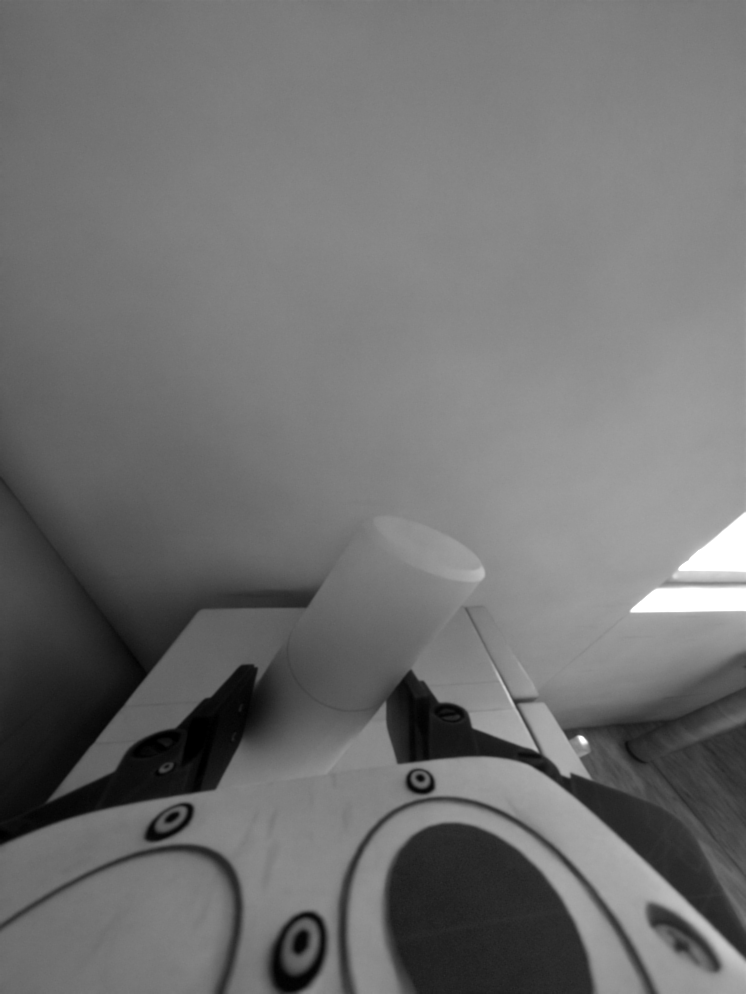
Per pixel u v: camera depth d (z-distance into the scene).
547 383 0.222
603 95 0.139
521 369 0.214
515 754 0.062
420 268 0.171
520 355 0.208
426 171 0.148
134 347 0.180
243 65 0.123
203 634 0.242
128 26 0.115
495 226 0.164
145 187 0.141
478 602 0.402
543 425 0.244
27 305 0.163
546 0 0.122
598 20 0.126
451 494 0.279
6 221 0.143
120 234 0.150
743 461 0.294
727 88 0.142
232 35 0.119
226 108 0.129
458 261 0.171
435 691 0.214
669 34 0.130
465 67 0.130
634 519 0.330
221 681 0.204
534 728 0.197
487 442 0.248
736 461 0.293
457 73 0.130
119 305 0.167
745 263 0.188
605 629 0.498
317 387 0.206
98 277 0.159
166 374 0.191
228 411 0.210
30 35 0.114
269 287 0.169
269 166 0.141
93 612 0.320
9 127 0.126
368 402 0.216
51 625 0.275
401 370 0.205
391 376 0.207
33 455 0.214
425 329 0.191
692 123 0.147
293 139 0.137
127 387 0.193
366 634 0.073
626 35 0.129
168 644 0.383
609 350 0.212
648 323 0.204
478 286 0.180
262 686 0.095
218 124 0.132
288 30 0.119
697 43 0.132
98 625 0.329
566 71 0.133
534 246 0.171
